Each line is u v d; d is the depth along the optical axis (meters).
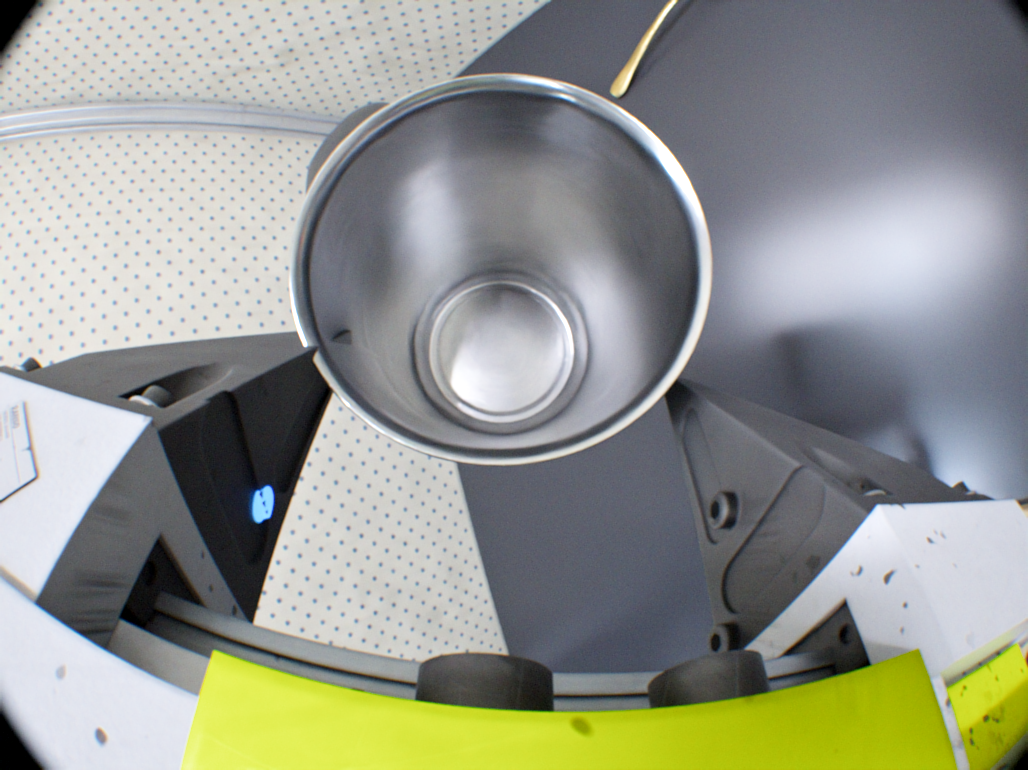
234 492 0.050
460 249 0.161
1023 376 0.210
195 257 0.447
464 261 0.173
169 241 0.423
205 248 0.457
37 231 0.287
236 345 0.067
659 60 0.384
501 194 0.130
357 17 0.405
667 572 0.458
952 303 0.251
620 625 0.507
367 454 0.574
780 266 0.350
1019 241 0.197
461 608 0.618
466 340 0.188
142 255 0.396
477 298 0.190
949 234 0.243
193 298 0.441
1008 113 0.172
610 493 0.497
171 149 0.424
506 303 0.190
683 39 0.361
